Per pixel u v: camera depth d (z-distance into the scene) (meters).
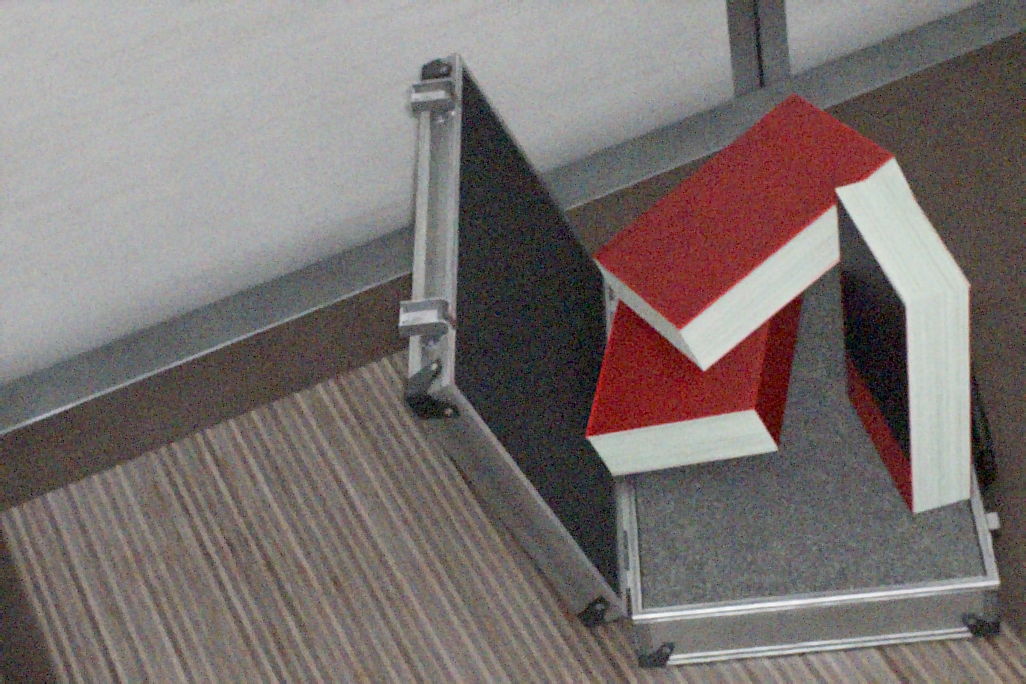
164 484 1.741
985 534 1.510
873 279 1.461
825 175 1.560
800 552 1.523
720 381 1.535
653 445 1.553
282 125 1.827
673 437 1.541
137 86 1.747
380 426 1.756
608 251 1.618
